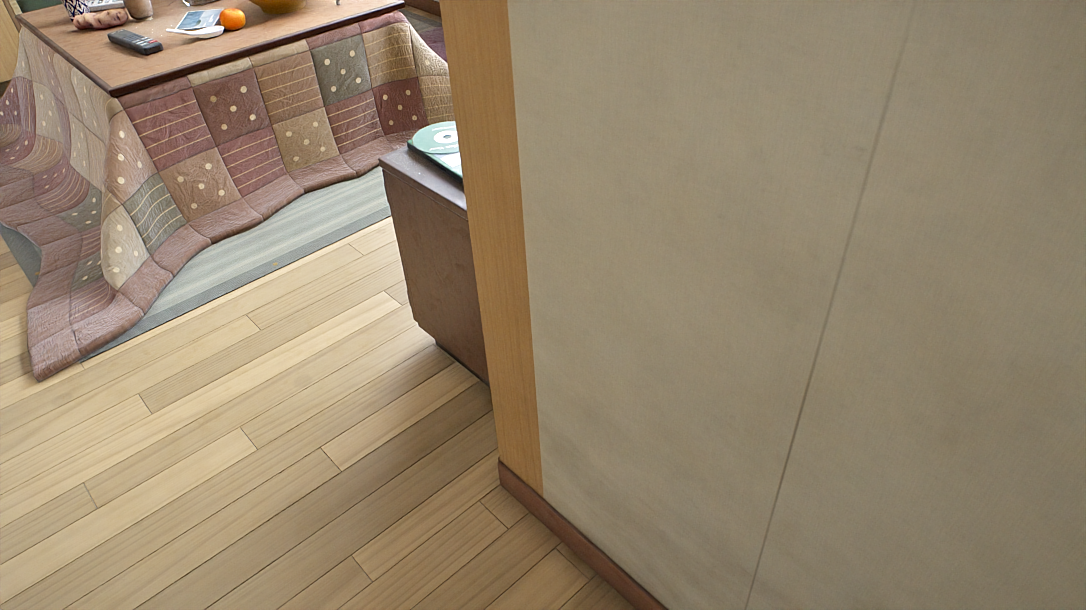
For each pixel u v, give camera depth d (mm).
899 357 498
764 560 737
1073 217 377
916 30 391
